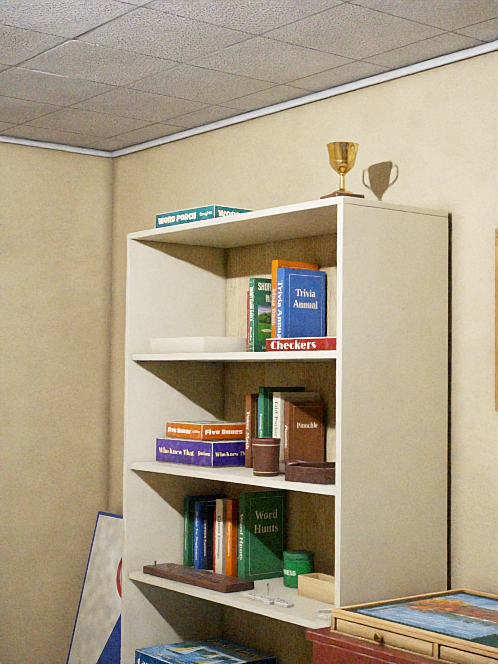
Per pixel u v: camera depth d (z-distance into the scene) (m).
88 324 4.122
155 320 3.422
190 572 3.213
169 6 2.539
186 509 3.450
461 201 2.850
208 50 2.876
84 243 4.120
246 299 3.498
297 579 3.104
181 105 3.460
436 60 2.906
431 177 2.933
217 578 3.123
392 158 3.048
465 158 2.844
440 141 2.913
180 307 3.479
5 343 3.919
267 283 3.154
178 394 3.466
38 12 2.589
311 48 2.853
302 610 2.813
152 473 3.401
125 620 3.330
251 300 3.129
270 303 3.159
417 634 2.285
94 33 2.745
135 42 2.815
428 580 2.782
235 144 3.608
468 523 2.796
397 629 2.329
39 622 3.970
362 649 2.358
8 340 3.926
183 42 2.810
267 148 3.477
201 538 3.397
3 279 3.921
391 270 2.732
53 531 4.013
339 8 2.538
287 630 3.290
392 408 2.722
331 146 2.904
